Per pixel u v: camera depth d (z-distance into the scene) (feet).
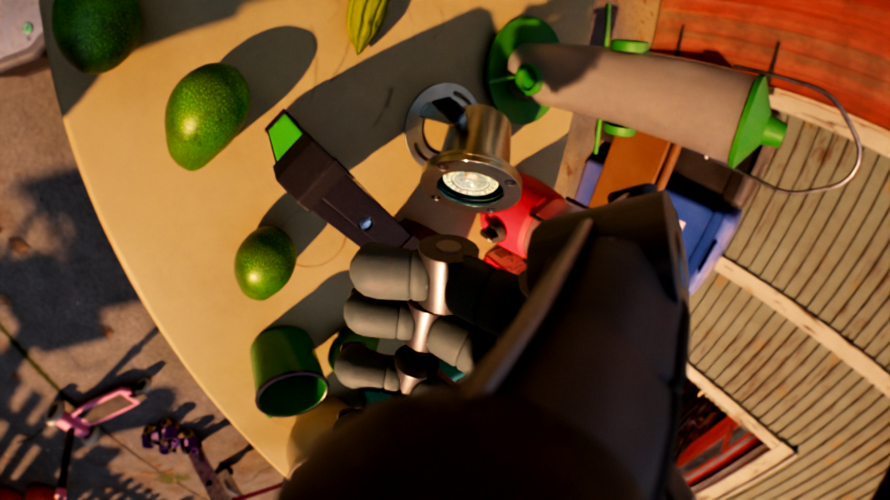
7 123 1.104
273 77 0.664
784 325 3.654
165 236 0.704
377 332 0.302
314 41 0.664
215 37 0.533
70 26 0.252
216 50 0.551
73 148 0.453
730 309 4.664
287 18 0.596
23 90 1.098
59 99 0.380
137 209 0.623
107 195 0.555
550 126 1.290
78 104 0.414
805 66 2.474
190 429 3.865
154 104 0.531
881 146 1.722
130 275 0.686
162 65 0.497
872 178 1.979
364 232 0.448
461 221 1.317
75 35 0.266
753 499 3.851
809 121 2.693
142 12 0.405
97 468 3.078
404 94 0.881
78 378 2.423
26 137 1.272
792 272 3.482
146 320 2.752
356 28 0.628
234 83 0.506
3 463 1.818
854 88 1.879
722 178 3.288
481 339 0.272
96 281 2.214
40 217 1.610
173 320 0.833
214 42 0.538
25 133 1.253
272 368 0.922
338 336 1.219
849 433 2.283
